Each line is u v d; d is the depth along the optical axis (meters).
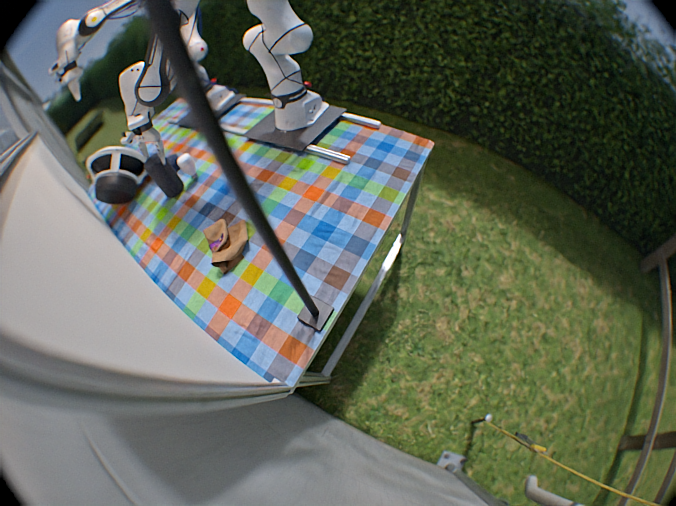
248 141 0.838
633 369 0.905
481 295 1.331
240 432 0.398
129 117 0.436
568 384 1.014
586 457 0.733
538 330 1.198
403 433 1.042
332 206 0.667
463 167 1.788
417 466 0.780
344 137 0.802
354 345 1.262
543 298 1.281
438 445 0.993
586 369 1.026
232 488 0.216
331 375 1.199
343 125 0.837
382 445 0.928
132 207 0.753
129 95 0.394
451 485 0.636
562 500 0.274
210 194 0.727
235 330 0.532
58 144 1.700
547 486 0.726
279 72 0.611
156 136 0.539
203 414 0.367
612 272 1.277
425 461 0.931
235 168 0.161
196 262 0.618
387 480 0.512
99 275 0.256
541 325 1.209
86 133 3.192
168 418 0.272
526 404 1.011
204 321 0.543
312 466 0.421
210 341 0.478
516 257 1.420
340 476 0.431
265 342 0.518
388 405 1.114
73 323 0.116
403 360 1.211
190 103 0.106
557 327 1.187
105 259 0.348
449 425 1.036
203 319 0.546
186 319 0.502
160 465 0.167
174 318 0.425
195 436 0.281
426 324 1.285
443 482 0.650
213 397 0.208
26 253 0.094
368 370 1.201
